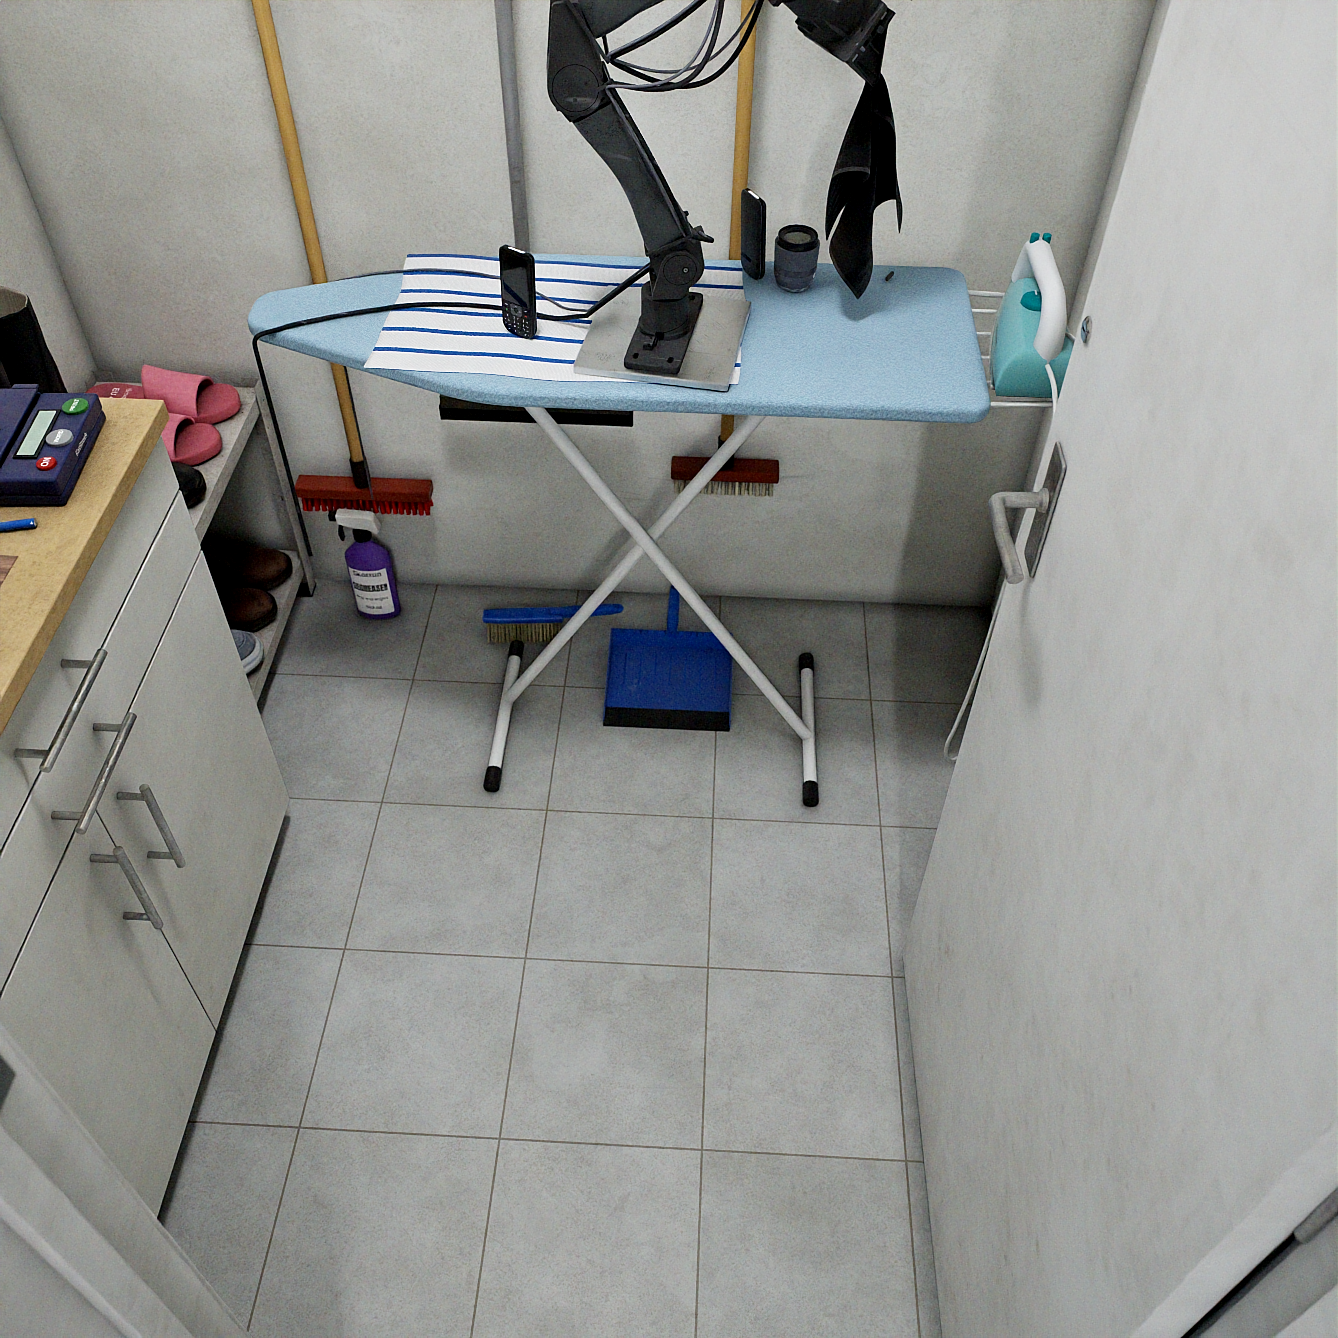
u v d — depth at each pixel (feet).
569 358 5.612
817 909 7.040
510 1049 6.463
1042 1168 4.110
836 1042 6.503
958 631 8.522
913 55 6.050
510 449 7.907
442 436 7.860
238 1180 6.003
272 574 8.209
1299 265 2.534
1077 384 3.992
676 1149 6.120
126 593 5.117
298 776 7.643
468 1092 6.306
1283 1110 2.492
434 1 5.983
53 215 6.897
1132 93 6.107
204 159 6.617
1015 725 4.619
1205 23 3.052
